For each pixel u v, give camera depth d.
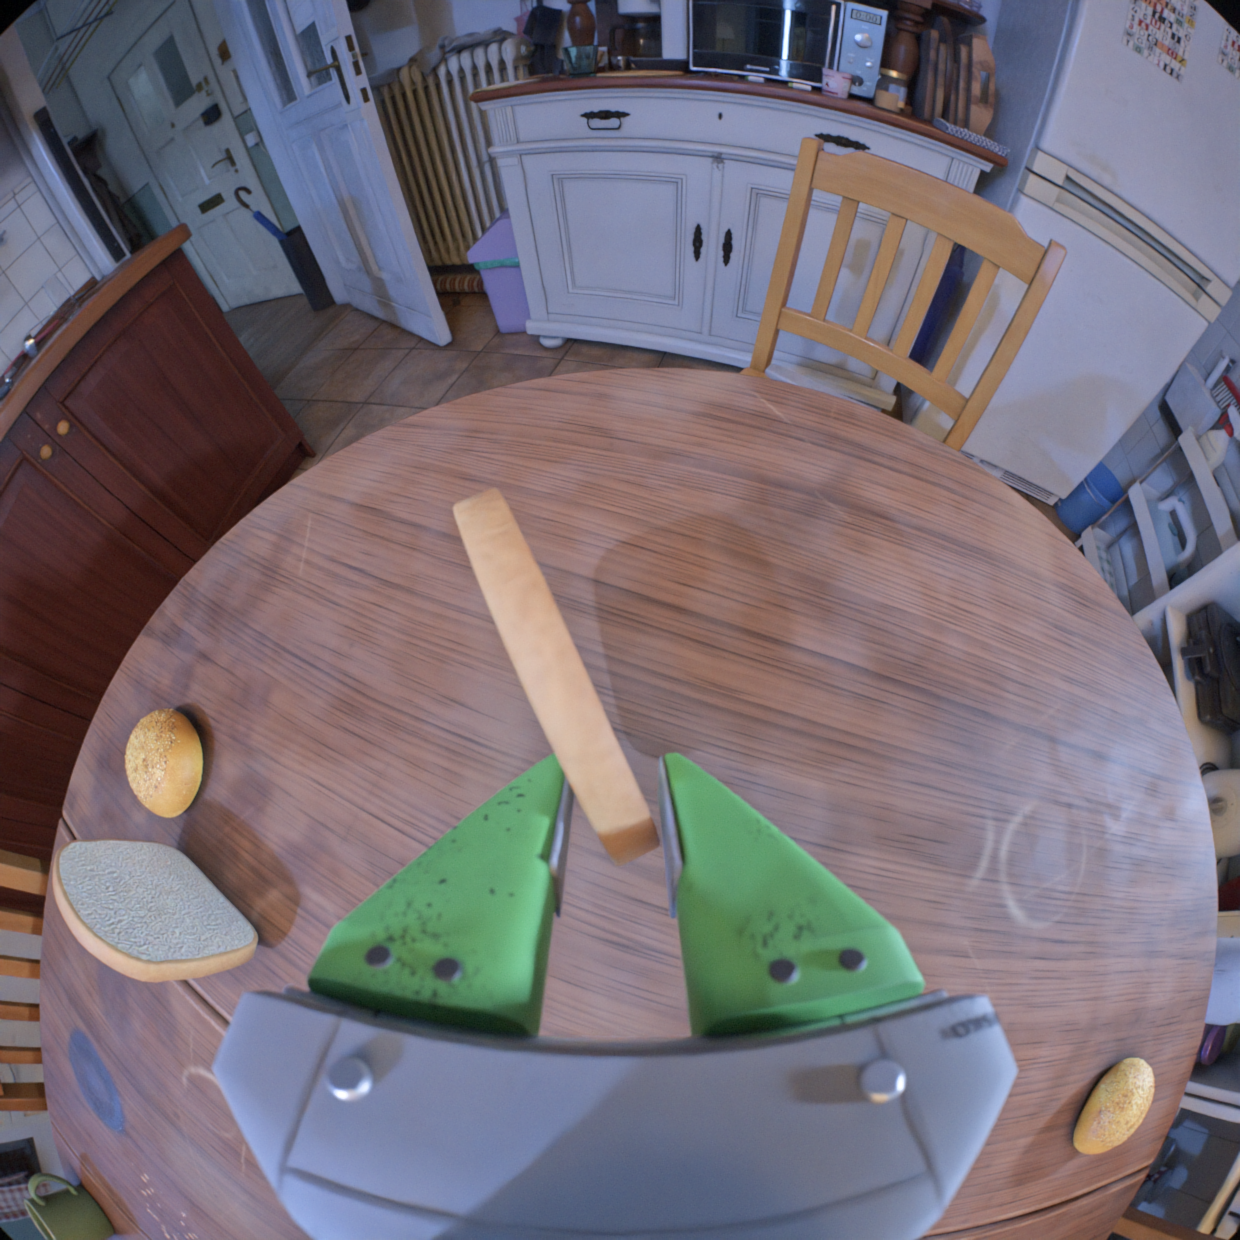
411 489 0.308
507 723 0.242
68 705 0.672
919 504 0.285
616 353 1.473
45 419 0.460
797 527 0.280
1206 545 0.607
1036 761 0.213
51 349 0.393
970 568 0.264
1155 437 0.798
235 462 1.063
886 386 1.175
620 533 0.283
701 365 1.430
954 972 0.173
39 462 0.481
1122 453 0.971
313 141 0.867
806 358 1.214
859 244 0.842
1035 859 0.191
